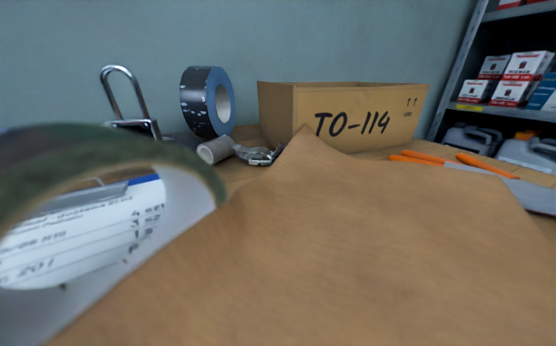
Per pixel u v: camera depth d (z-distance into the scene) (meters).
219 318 0.099
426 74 0.845
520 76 0.724
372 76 0.704
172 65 0.422
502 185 0.220
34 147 0.061
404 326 0.096
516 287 0.112
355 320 0.101
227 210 0.126
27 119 0.356
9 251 0.149
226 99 0.432
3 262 0.141
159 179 0.253
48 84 0.350
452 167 0.267
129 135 0.080
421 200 0.199
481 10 0.753
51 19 0.322
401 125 0.372
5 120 0.345
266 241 0.146
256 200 0.176
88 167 0.064
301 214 0.177
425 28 0.726
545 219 0.194
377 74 0.712
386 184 0.225
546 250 0.154
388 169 0.259
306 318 0.105
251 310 0.108
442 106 0.936
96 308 0.073
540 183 0.260
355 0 0.553
